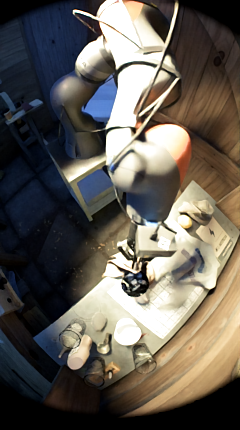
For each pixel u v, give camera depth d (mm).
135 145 203
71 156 803
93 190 1285
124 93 203
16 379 270
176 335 441
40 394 248
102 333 450
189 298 495
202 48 278
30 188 1668
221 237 596
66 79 429
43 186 1679
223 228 617
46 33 885
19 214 1533
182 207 627
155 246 218
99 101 1623
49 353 394
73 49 1308
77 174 764
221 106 420
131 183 223
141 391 242
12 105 1017
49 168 1781
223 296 422
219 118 468
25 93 1343
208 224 623
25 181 1711
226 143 525
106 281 540
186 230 619
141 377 322
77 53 1401
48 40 989
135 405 185
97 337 442
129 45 169
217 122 489
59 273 1297
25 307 956
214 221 628
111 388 320
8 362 312
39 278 1266
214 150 586
